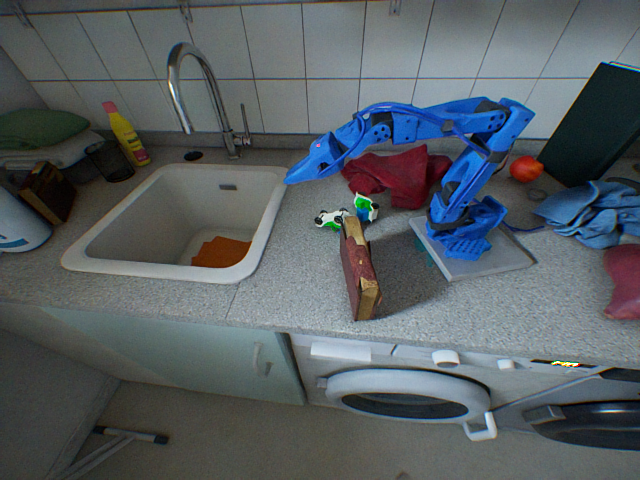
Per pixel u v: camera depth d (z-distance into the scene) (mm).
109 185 687
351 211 574
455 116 291
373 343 468
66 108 807
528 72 598
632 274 359
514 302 399
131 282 450
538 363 446
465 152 360
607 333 359
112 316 486
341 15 563
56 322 625
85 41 661
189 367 727
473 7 528
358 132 321
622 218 473
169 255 750
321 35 594
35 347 825
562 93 620
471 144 295
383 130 305
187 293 430
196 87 713
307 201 606
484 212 431
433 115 283
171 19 605
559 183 628
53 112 664
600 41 543
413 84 645
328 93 684
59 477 759
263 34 605
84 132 704
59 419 912
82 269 469
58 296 433
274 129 777
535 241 491
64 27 643
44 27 648
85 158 716
